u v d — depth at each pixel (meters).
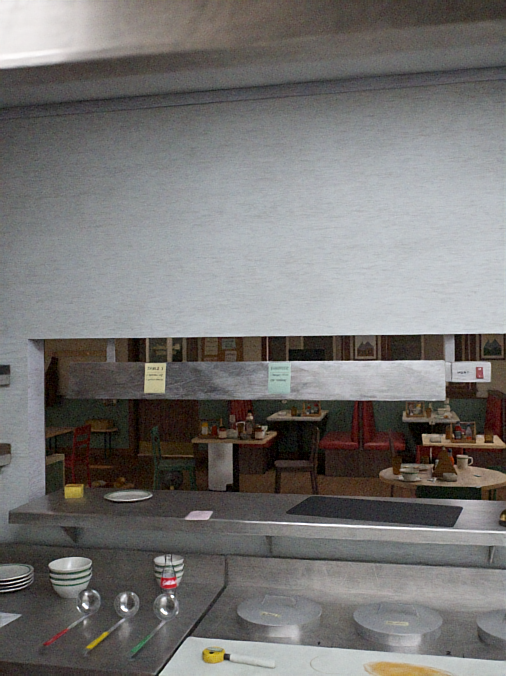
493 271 2.336
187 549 2.547
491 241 2.337
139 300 2.582
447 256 2.365
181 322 2.550
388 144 2.403
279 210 2.478
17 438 2.681
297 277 2.466
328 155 2.444
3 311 2.691
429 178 2.376
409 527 2.248
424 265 2.380
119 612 2.214
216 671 1.804
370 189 2.415
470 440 6.974
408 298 2.391
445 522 2.292
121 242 2.596
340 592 2.407
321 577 2.427
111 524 2.445
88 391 2.576
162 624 2.134
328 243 2.444
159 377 2.527
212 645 1.960
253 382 2.458
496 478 5.183
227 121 2.515
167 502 2.632
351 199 2.428
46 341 11.552
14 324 2.682
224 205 2.518
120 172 2.596
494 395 9.294
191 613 2.232
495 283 2.334
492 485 4.964
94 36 0.697
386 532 2.259
